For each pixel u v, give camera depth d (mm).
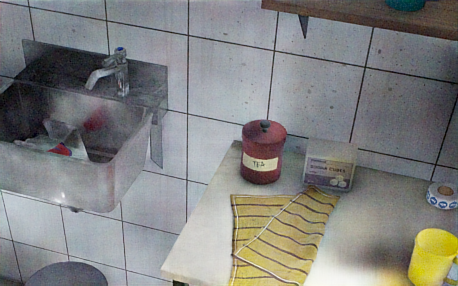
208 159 1749
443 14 1229
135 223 1989
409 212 1492
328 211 1463
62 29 1629
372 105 1507
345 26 1409
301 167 1599
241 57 1530
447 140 1506
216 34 1512
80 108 1652
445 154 1530
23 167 1508
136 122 1626
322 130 1588
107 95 1630
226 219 1456
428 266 1279
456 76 1405
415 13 1228
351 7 1238
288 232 1421
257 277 1331
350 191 1539
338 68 1474
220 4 1462
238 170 1583
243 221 1450
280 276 1332
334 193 1532
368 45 1420
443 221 1473
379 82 1466
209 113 1655
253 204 1493
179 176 1818
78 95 1633
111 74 1569
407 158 1567
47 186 1532
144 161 1656
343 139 1586
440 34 1193
